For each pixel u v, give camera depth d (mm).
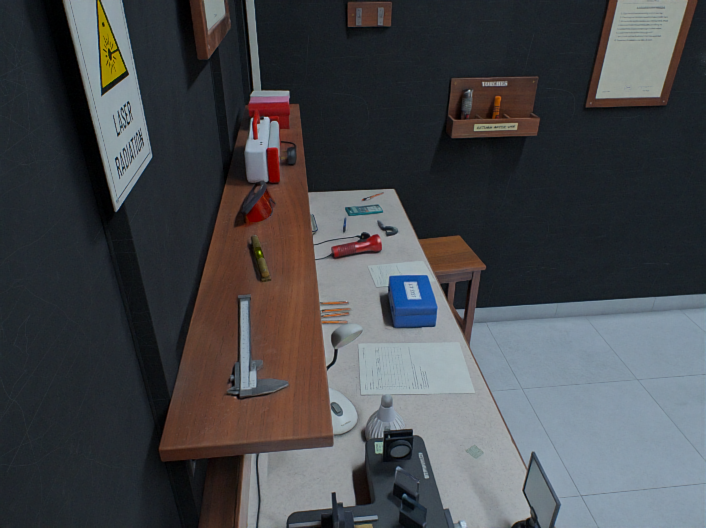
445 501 1103
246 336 765
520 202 2701
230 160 1459
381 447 1136
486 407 1332
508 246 2827
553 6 2243
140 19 720
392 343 1549
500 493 1119
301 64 2252
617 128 2554
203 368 713
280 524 1058
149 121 737
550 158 2596
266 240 1034
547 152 2578
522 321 3073
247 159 1246
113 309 557
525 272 2925
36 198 405
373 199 2466
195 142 1075
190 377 698
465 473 1162
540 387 2605
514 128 2393
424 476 1073
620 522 1984
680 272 3043
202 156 1148
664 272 3031
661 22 2311
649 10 2280
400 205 2407
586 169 2647
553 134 2534
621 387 2604
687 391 2580
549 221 2777
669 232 2894
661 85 2455
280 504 1097
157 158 770
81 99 479
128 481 574
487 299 2991
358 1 2153
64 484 425
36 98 414
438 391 1379
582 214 2777
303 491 1123
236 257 975
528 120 2381
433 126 2451
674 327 3024
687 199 2800
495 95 2395
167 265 793
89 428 480
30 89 405
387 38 2236
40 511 386
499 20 2248
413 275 1737
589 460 2227
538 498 974
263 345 755
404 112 2403
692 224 2884
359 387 1394
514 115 2452
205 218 1143
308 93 2315
